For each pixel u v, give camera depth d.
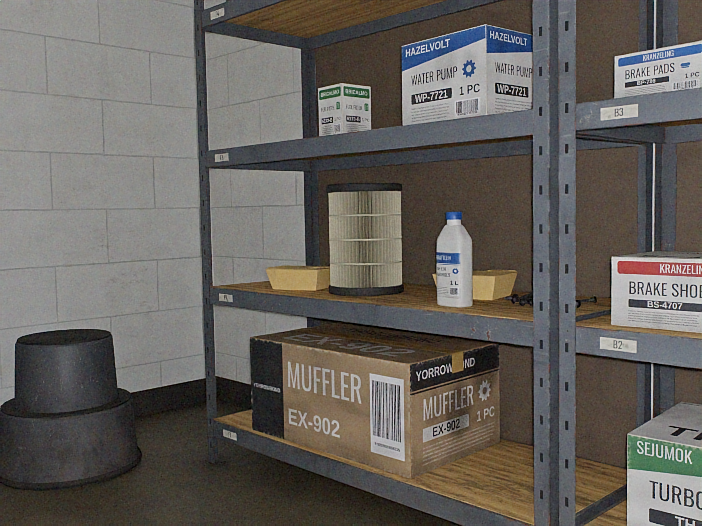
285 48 2.723
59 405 2.195
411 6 2.206
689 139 1.687
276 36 2.490
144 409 2.936
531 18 1.971
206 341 2.339
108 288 2.819
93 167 2.762
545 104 1.441
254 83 2.867
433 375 1.847
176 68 2.989
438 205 2.232
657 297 1.364
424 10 2.210
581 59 1.876
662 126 1.709
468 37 1.639
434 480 1.787
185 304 3.054
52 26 2.640
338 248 2.020
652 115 1.296
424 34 2.232
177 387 3.037
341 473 1.926
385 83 2.356
